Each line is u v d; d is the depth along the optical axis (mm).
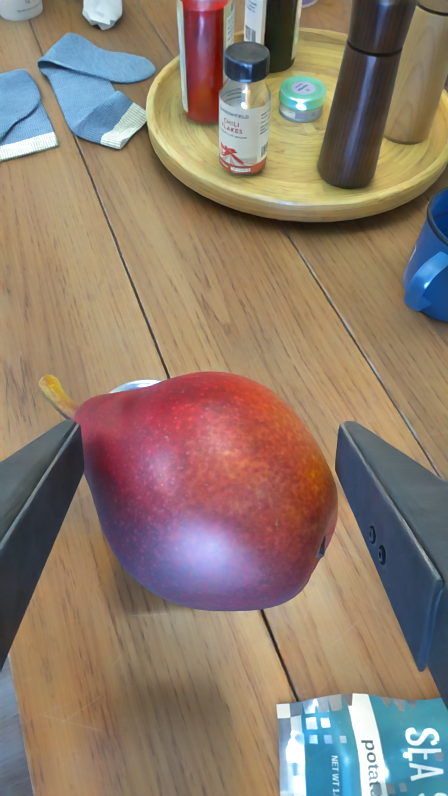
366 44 394
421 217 521
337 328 449
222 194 492
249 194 479
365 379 423
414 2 372
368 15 378
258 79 429
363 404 411
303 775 284
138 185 541
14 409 406
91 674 314
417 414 407
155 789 285
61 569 346
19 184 542
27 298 463
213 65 495
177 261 487
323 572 346
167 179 546
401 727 283
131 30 708
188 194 535
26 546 100
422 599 87
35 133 581
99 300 463
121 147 572
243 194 480
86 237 502
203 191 503
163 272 480
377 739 277
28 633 326
